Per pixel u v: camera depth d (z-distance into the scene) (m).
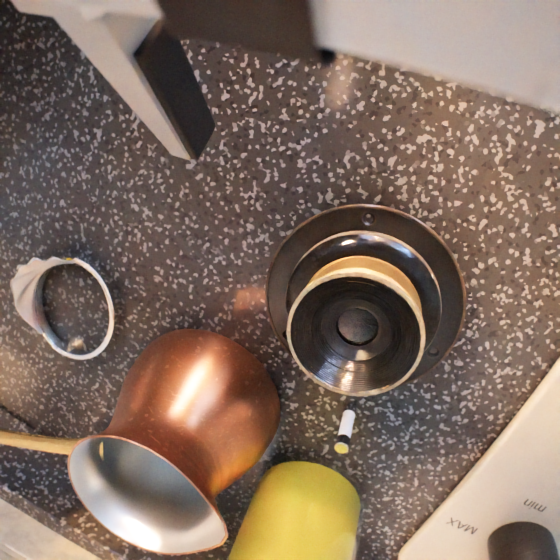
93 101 0.202
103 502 0.195
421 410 0.219
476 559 0.238
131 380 0.211
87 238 0.230
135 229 0.221
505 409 0.208
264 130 0.188
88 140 0.210
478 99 0.164
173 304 0.231
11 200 0.234
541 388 0.194
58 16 0.055
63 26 0.060
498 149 0.168
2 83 0.210
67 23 0.059
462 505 0.226
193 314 0.230
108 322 0.247
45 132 0.214
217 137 0.194
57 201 0.227
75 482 0.186
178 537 0.190
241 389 0.210
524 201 0.173
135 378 0.210
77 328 0.255
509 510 0.220
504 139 0.166
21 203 0.233
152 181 0.209
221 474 0.193
